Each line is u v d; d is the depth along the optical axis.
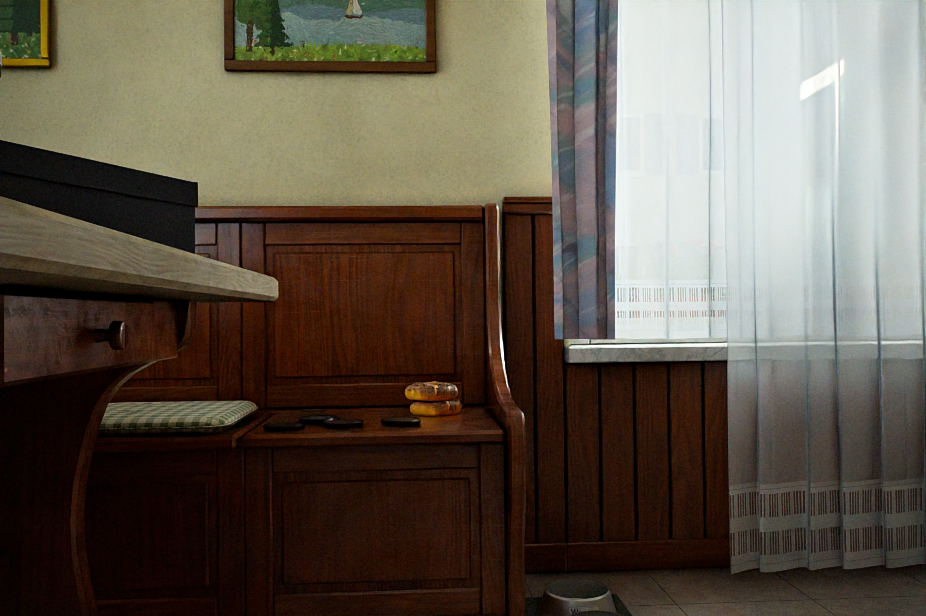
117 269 0.697
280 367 2.066
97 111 2.115
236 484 1.636
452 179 2.173
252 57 2.130
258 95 2.142
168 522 1.629
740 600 1.936
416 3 2.160
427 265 2.094
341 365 2.077
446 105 2.174
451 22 2.178
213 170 2.132
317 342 2.073
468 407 2.041
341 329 2.078
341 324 2.078
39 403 1.323
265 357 2.064
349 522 1.652
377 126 2.162
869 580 2.070
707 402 2.193
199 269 0.966
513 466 1.617
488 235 2.063
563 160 1.976
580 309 2.001
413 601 1.656
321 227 2.075
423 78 2.171
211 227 2.057
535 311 2.168
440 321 2.094
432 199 2.169
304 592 1.650
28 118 2.103
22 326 0.762
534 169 2.188
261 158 2.141
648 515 2.178
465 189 2.175
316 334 2.073
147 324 1.122
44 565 1.321
